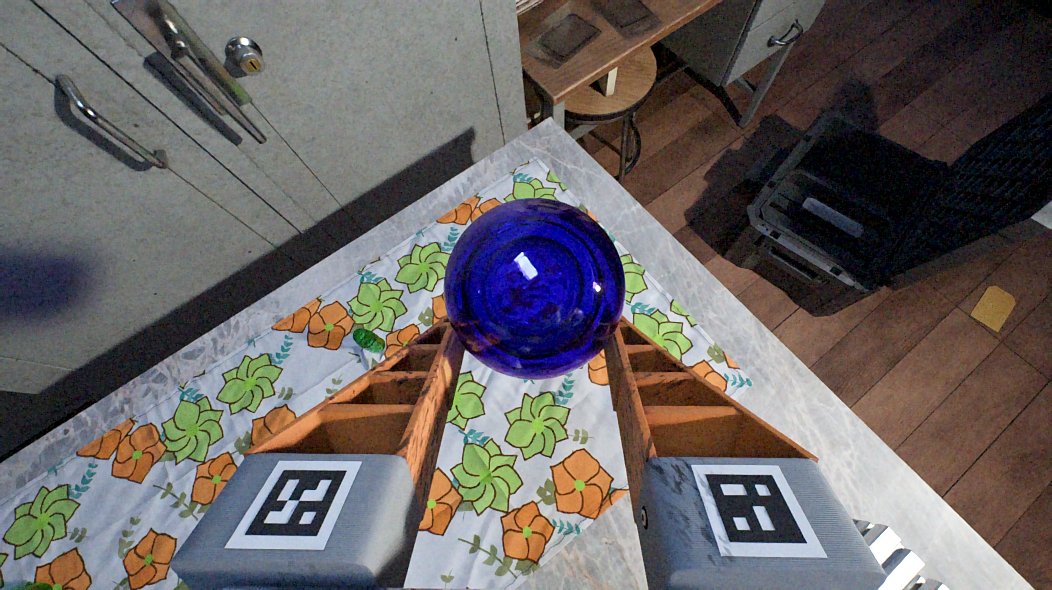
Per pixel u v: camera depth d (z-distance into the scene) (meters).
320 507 0.080
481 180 0.600
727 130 1.627
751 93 1.502
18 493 0.475
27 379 0.580
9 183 0.412
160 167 0.449
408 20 0.536
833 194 1.266
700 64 1.200
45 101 0.385
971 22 1.766
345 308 0.537
